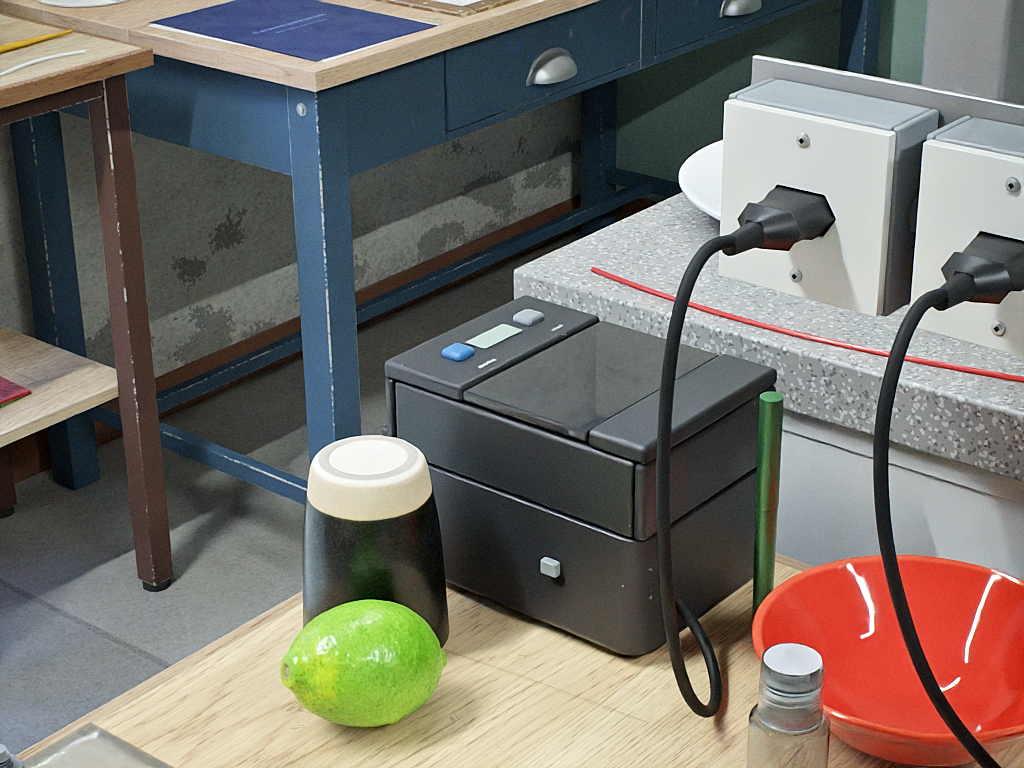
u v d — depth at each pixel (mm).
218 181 3088
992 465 1046
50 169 2700
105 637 2521
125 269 2426
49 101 2270
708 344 1142
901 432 1076
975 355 1093
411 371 1017
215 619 2558
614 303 1178
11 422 2414
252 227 3174
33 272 2768
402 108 2411
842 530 1141
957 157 815
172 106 2475
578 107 3791
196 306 3121
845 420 1098
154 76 2478
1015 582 965
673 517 968
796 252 883
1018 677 940
